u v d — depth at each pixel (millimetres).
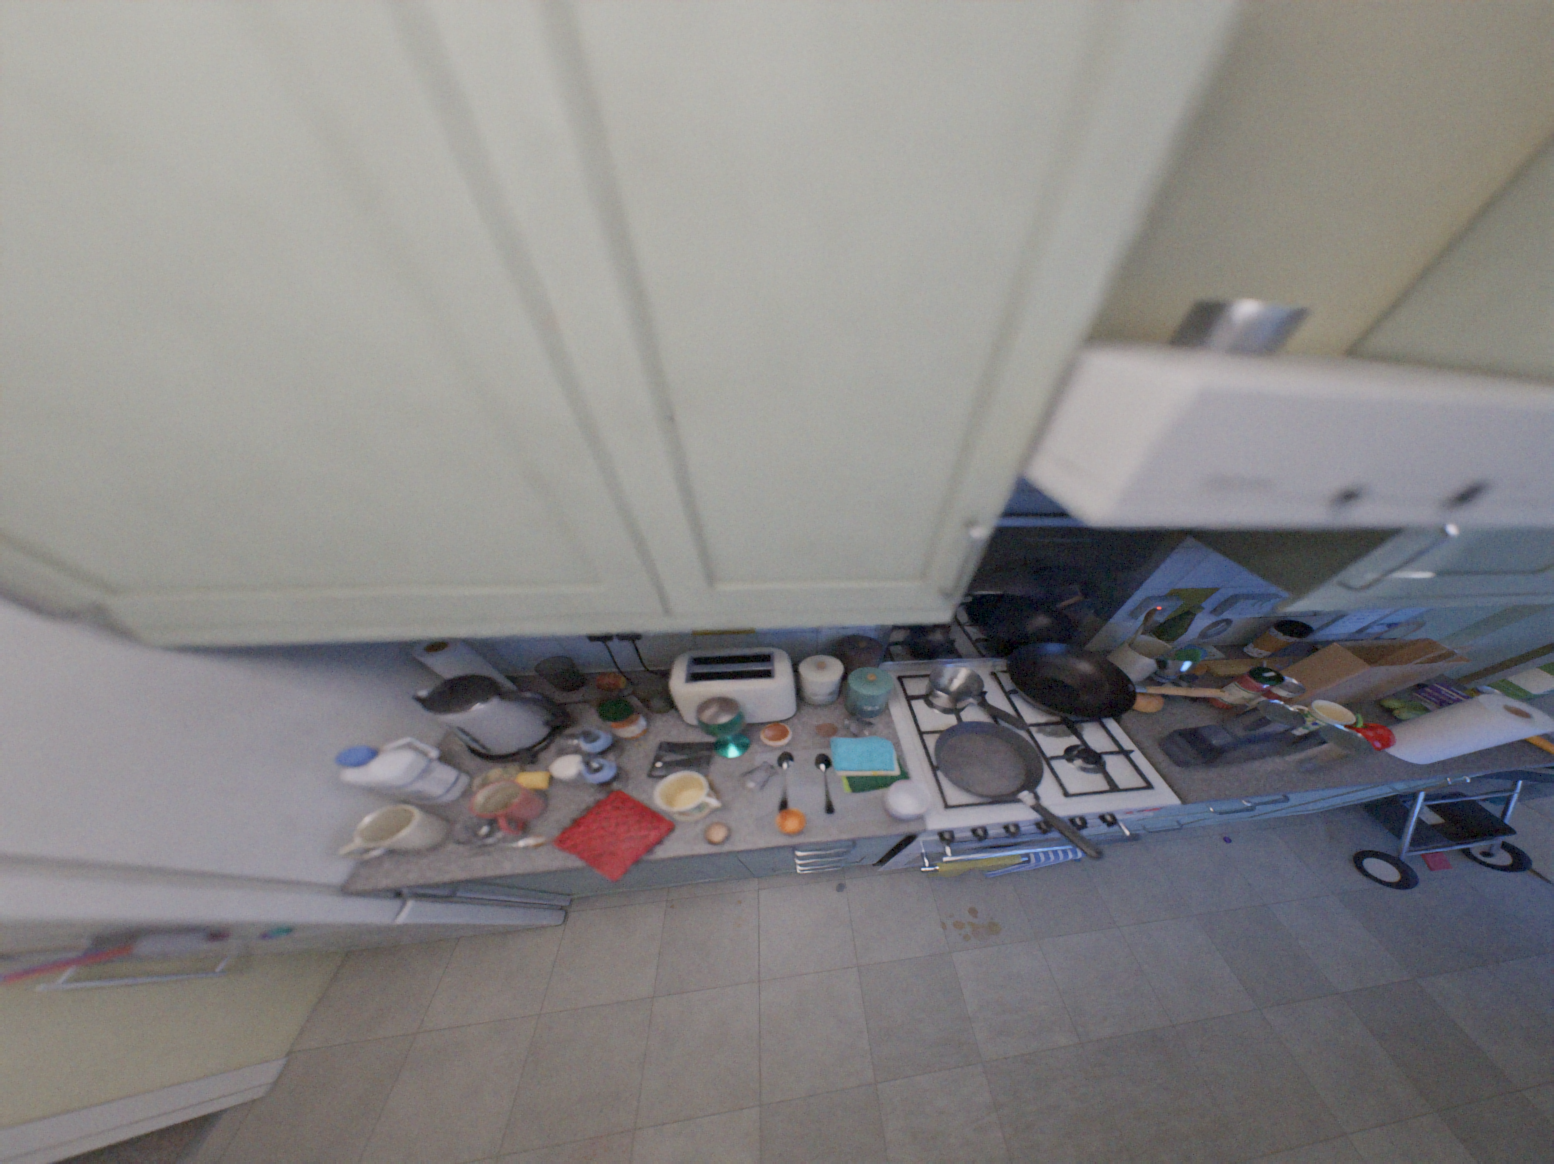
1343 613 1233
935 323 319
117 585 430
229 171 224
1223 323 466
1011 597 1031
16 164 215
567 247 258
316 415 323
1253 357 455
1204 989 1329
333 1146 986
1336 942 1457
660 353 315
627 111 222
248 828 579
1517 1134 1131
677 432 365
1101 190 263
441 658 829
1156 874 1593
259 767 597
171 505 368
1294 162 449
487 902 1024
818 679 948
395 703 811
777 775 897
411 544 429
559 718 888
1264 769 997
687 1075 1111
